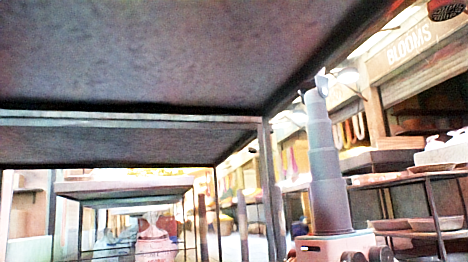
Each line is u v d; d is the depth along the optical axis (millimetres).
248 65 862
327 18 671
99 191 3092
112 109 1090
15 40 694
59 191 3011
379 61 5469
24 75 855
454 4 2819
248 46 767
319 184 1497
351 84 6231
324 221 1458
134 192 3681
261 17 657
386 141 3873
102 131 1329
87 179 3170
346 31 701
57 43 713
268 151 1185
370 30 4344
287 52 804
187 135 1457
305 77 886
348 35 694
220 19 657
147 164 2114
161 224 5053
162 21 654
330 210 1456
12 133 1296
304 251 1443
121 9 610
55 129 1270
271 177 1164
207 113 1166
